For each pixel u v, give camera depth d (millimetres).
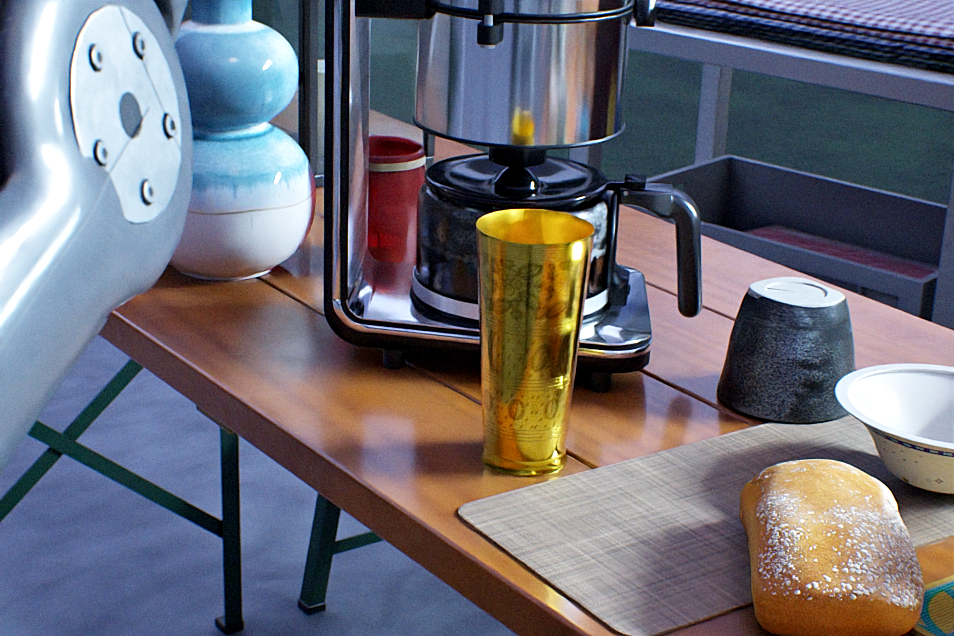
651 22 1074
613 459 992
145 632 2240
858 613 789
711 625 818
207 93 1195
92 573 2382
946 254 2383
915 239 2842
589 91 1046
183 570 2400
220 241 1221
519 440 959
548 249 910
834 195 2926
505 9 1015
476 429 1025
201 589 2352
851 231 2921
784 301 1041
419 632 2266
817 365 1040
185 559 2431
